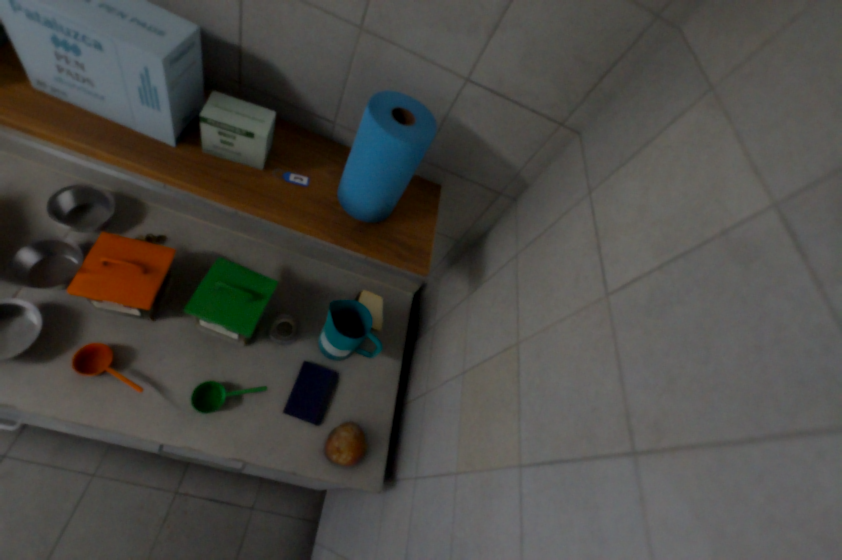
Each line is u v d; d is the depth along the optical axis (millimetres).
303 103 776
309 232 708
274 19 652
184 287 1026
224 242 1129
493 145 779
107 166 1040
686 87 514
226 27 678
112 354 866
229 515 1539
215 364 960
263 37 681
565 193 703
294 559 1542
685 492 353
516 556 521
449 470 763
